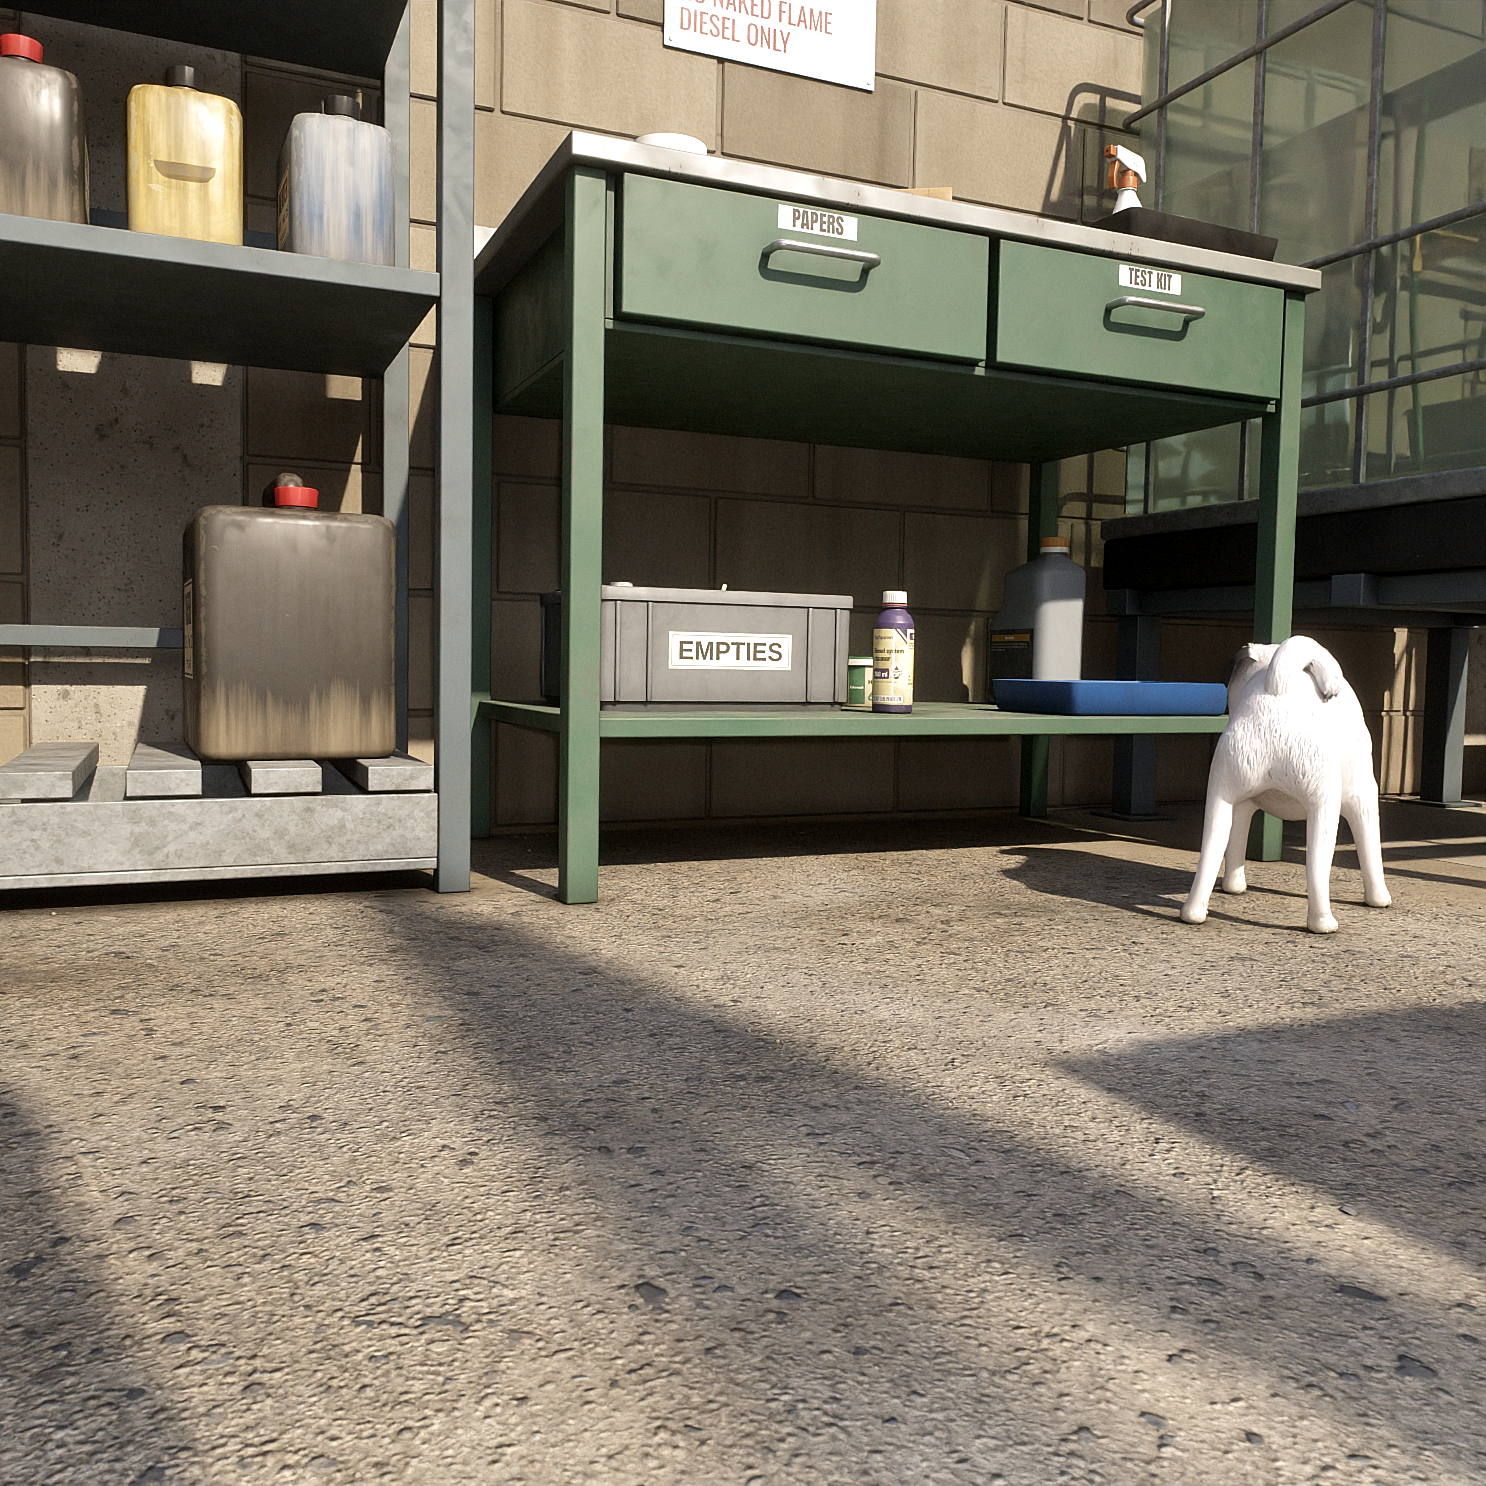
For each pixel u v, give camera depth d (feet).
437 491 5.193
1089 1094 2.916
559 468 7.261
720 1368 1.758
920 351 5.486
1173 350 6.025
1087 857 6.561
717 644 5.916
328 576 5.319
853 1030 3.391
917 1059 3.151
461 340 5.134
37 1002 3.518
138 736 6.478
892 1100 2.852
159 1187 2.319
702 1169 2.445
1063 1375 1.756
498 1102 2.793
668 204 4.995
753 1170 2.445
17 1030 3.257
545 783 7.340
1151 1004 3.708
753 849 6.631
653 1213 2.247
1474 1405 1.702
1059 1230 2.208
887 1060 3.139
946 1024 3.463
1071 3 8.453
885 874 5.917
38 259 4.695
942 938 4.553
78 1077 2.907
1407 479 6.281
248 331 5.692
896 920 4.858
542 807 7.341
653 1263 2.061
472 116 5.098
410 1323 1.862
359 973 3.902
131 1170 2.392
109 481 6.356
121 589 6.407
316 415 6.732
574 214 4.891
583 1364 1.762
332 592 5.330
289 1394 1.678
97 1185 2.323
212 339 5.849
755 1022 3.449
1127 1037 3.372
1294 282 6.264
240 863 4.936
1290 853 6.838
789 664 6.077
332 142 5.277
